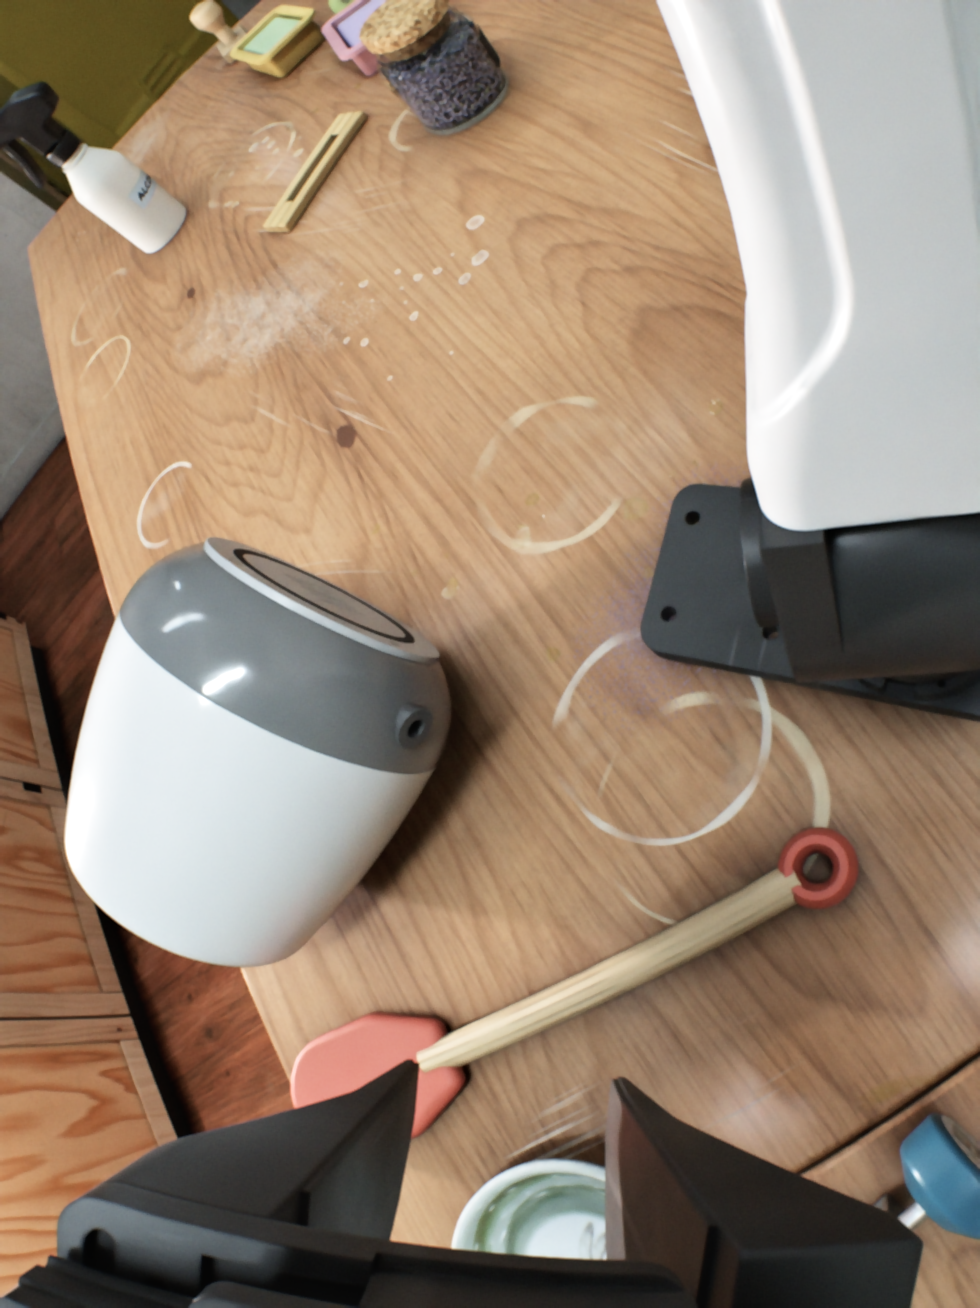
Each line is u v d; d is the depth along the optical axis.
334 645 0.256
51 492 2.421
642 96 0.400
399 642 0.288
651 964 0.265
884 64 0.070
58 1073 1.248
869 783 0.257
